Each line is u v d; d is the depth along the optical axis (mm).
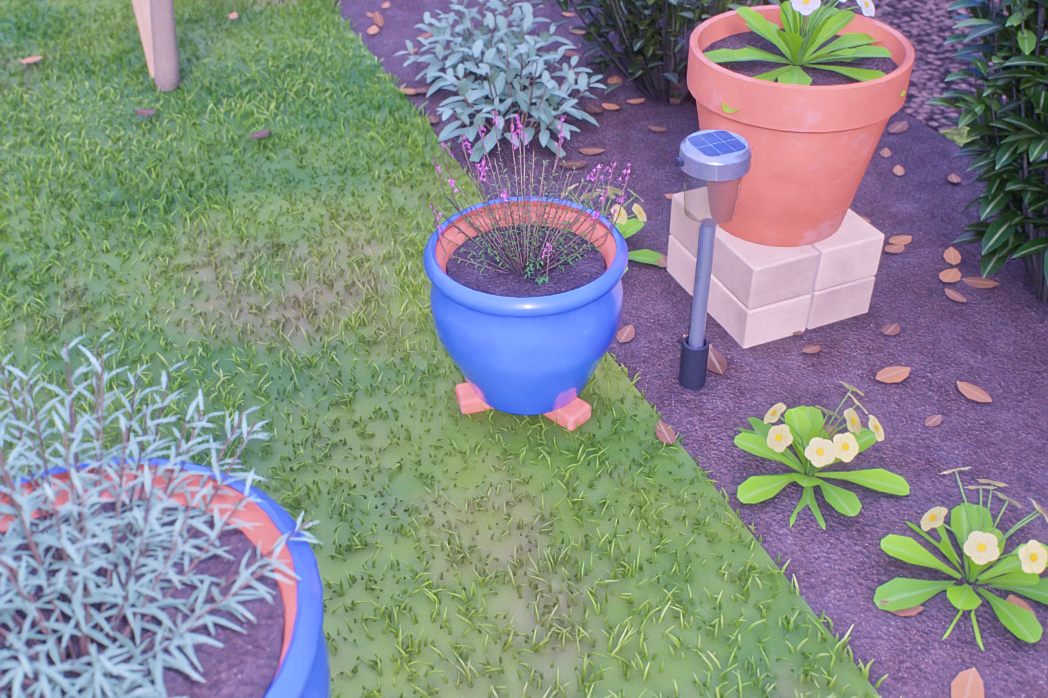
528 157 1851
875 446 1253
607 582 1098
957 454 1238
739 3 1894
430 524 1164
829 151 1250
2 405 1343
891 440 1260
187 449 724
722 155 1123
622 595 1076
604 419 1302
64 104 2069
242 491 819
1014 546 1126
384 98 2037
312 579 753
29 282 1568
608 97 2044
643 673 1007
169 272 1583
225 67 2203
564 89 1844
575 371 1205
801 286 1380
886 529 1147
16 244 1655
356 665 1008
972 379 1345
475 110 1866
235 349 1415
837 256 1374
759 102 1213
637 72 1863
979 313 1459
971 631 1039
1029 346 1400
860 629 1045
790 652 1026
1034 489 1192
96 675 567
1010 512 1162
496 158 1855
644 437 1274
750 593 1084
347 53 2235
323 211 1720
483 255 1186
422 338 1441
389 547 1142
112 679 664
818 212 1326
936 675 999
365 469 1239
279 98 2067
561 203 1169
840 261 1382
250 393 1354
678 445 1262
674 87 2077
